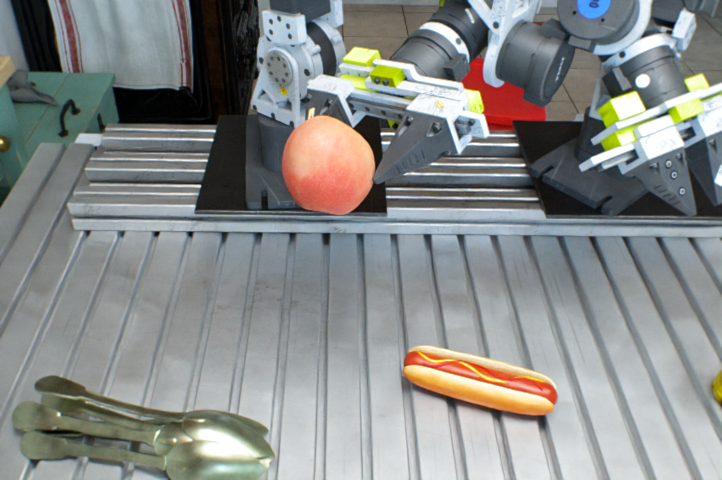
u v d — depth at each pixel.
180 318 0.770
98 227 0.877
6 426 0.657
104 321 0.763
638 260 0.875
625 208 0.873
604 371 0.731
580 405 0.709
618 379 0.724
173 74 2.088
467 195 0.894
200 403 0.684
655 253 0.882
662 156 0.638
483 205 0.879
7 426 0.657
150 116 2.313
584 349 0.754
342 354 0.738
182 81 2.130
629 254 0.878
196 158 0.940
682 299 0.819
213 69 2.217
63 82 1.756
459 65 0.638
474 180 0.937
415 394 0.701
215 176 0.899
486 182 0.940
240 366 0.737
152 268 0.831
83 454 0.625
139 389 0.695
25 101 1.653
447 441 0.660
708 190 0.674
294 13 0.761
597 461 0.662
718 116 0.662
